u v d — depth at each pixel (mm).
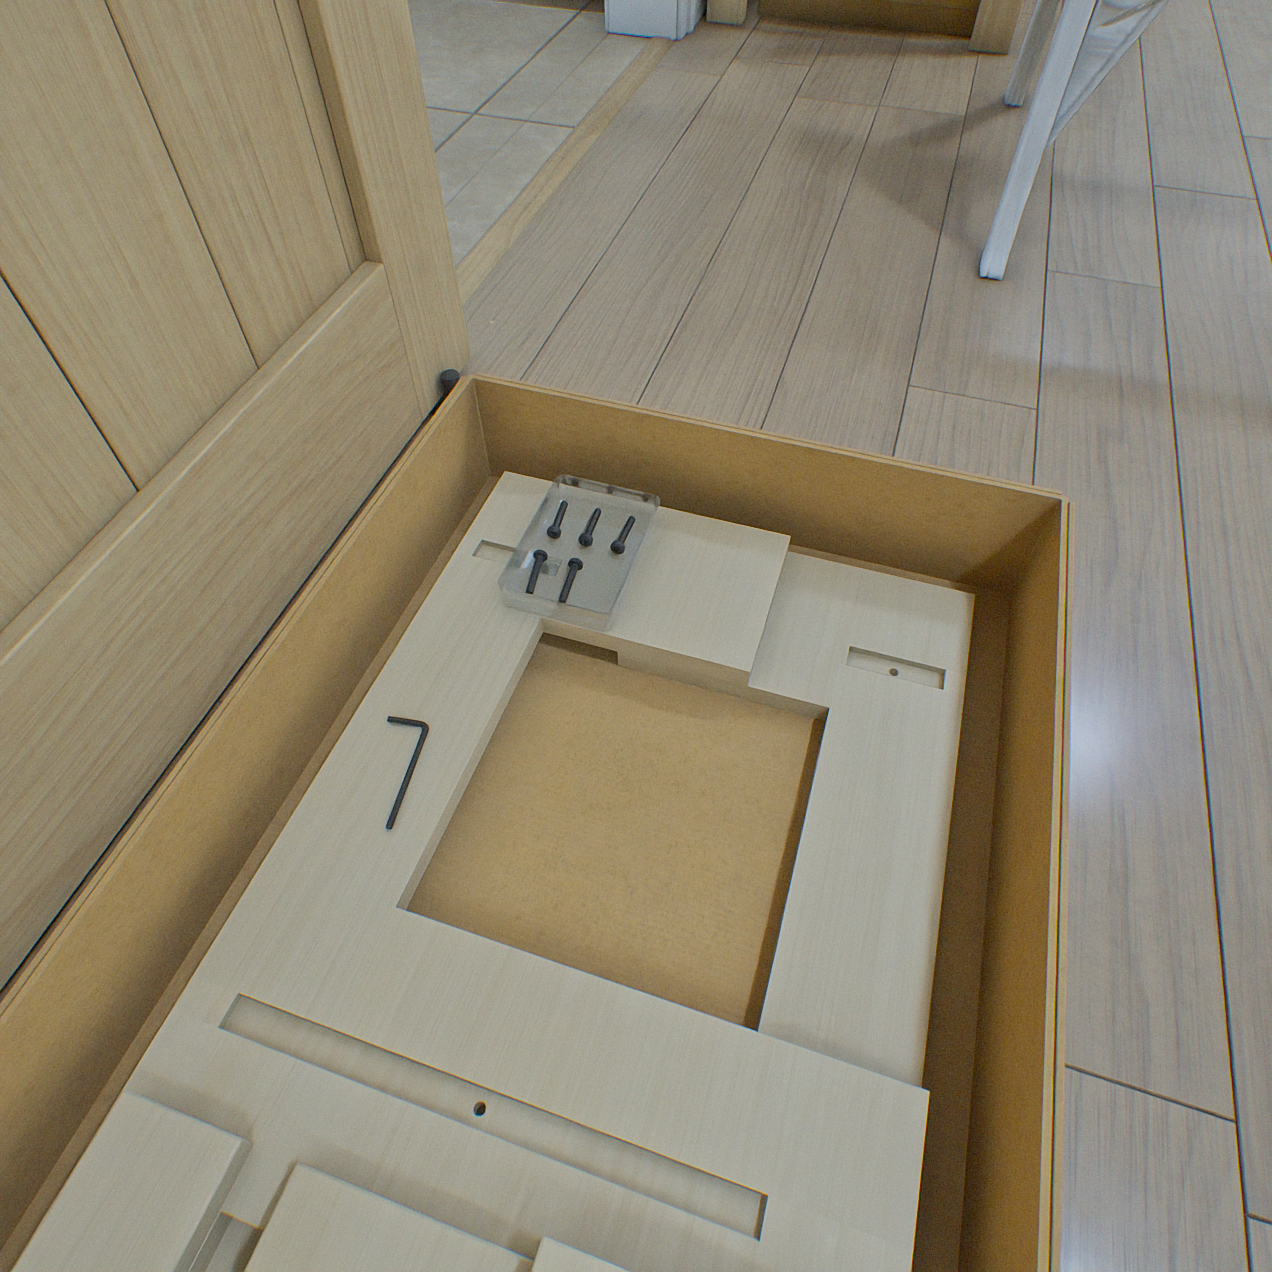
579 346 907
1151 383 863
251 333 582
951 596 665
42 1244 387
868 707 603
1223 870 551
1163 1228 436
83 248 447
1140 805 580
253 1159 422
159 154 477
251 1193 414
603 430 692
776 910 533
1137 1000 503
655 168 1156
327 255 639
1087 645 662
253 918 496
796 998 484
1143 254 1014
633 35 1454
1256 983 509
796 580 675
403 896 507
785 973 493
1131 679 643
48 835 501
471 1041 455
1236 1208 441
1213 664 651
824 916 513
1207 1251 430
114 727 529
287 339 619
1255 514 748
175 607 554
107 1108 468
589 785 587
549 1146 430
